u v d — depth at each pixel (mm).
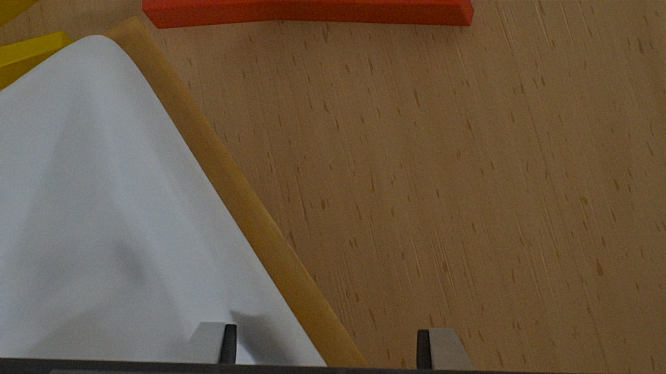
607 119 348
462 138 355
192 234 312
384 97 362
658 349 329
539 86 354
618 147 345
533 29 359
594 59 353
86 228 344
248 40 376
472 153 353
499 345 338
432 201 352
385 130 360
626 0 355
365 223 354
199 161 326
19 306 342
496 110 355
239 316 304
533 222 345
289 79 370
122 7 387
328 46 370
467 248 346
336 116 364
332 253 354
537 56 356
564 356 334
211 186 311
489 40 360
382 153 358
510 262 343
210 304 318
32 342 336
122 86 322
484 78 358
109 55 326
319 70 369
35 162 335
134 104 320
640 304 333
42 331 336
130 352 332
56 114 332
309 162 362
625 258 337
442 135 356
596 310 335
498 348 338
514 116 353
